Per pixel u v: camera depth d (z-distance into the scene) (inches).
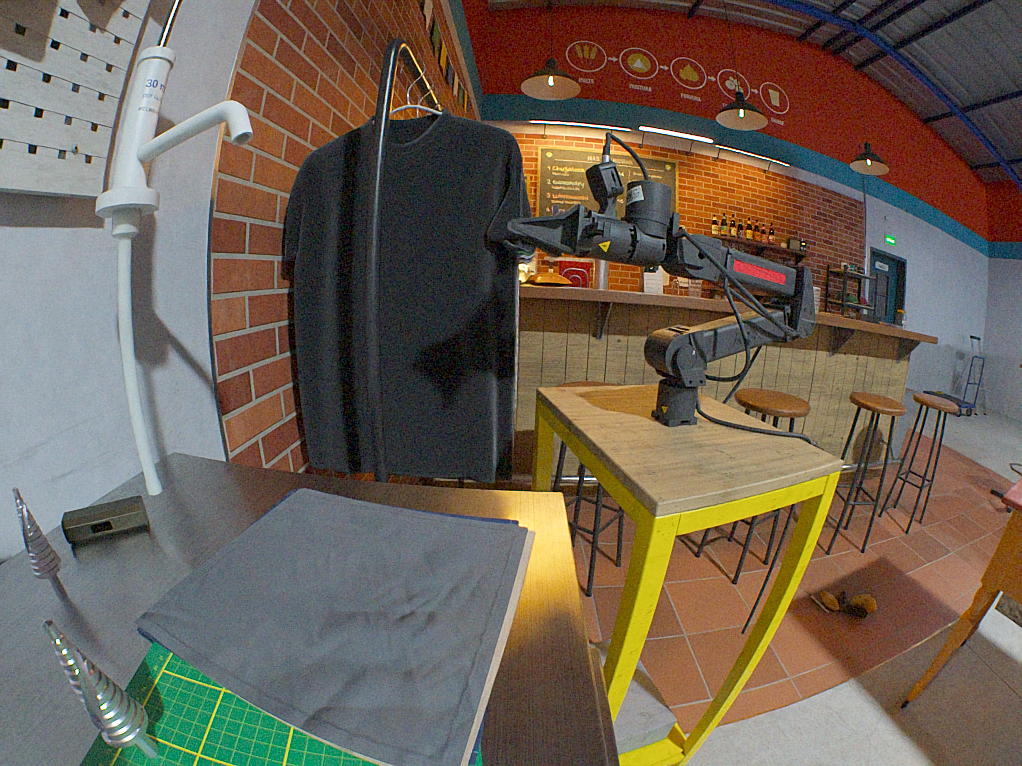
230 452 23.22
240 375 24.51
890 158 139.40
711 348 21.79
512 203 26.48
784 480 15.69
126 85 9.01
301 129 27.48
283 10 18.55
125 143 7.48
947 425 125.44
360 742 5.37
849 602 43.40
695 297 69.13
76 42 4.87
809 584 51.06
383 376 29.48
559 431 25.30
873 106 132.16
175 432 17.69
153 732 3.61
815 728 25.24
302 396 29.89
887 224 149.27
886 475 85.56
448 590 10.67
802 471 16.03
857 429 81.13
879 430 81.22
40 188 6.08
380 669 7.44
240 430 24.53
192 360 19.24
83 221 9.43
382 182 21.72
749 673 20.68
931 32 65.90
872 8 77.34
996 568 16.74
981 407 158.17
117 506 9.59
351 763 4.88
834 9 90.06
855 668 31.48
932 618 33.21
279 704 5.72
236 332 23.74
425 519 14.33
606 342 76.90
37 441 7.83
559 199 153.26
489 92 142.71
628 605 15.74
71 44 4.71
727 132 144.24
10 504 5.98
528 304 75.43
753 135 143.77
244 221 22.87
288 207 26.47
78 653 2.61
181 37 10.92
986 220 139.92
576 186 151.89
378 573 11.07
